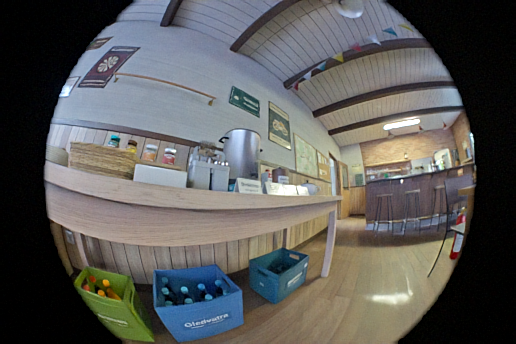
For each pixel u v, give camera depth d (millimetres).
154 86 539
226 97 1006
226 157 721
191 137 776
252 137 749
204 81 846
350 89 1625
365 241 1322
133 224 129
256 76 1354
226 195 219
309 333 227
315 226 1967
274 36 928
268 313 442
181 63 666
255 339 225
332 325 234
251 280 732
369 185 1966
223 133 963
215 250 791
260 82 1391
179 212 197
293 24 683
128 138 453
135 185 115
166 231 172
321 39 823
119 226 106
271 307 500
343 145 4245
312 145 2208
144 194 124
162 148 629
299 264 716
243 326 321
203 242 218
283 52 1203
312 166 2039
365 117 2300
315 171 2111
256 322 361
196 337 156
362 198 3484
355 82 1407
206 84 862
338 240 1659
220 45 964
